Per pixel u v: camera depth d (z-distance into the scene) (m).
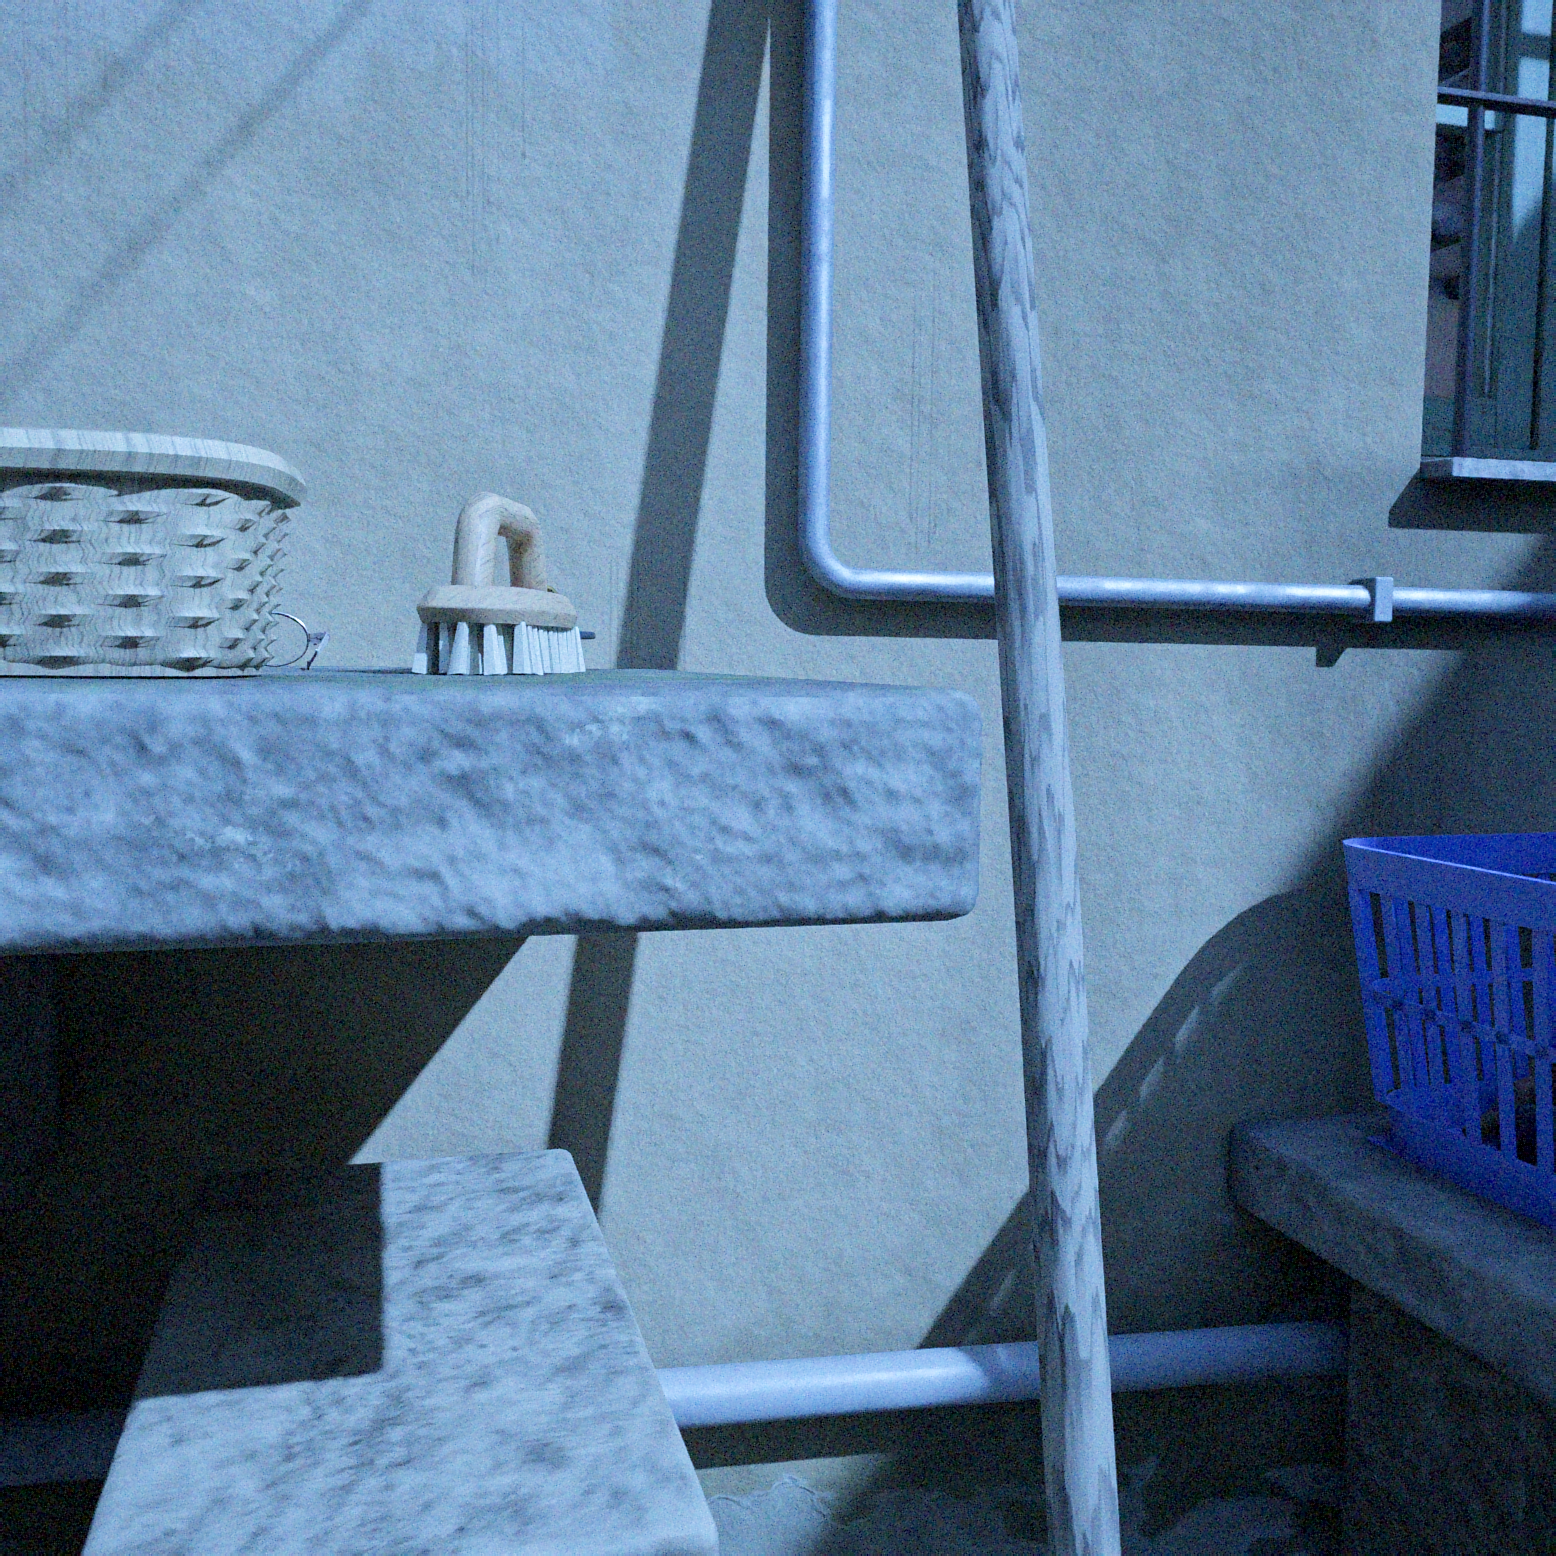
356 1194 0.855
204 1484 0.556
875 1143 1.077
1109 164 1.064
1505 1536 0.948
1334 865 1.158
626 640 1.002
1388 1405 1.057
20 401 0.896
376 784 0.423
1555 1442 0.907
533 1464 0.573
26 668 0.458
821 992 1.058
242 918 0.417
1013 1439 1.125
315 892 0.421
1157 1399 1.155
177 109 0.906
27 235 0.890
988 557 1.064
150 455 0.448
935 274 1.037
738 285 1.003
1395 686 1.159
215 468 0.459
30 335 0.895
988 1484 1.123
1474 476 1.124
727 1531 1.072
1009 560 0.819
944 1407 1.108
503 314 0.965
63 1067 0.932
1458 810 1.183
